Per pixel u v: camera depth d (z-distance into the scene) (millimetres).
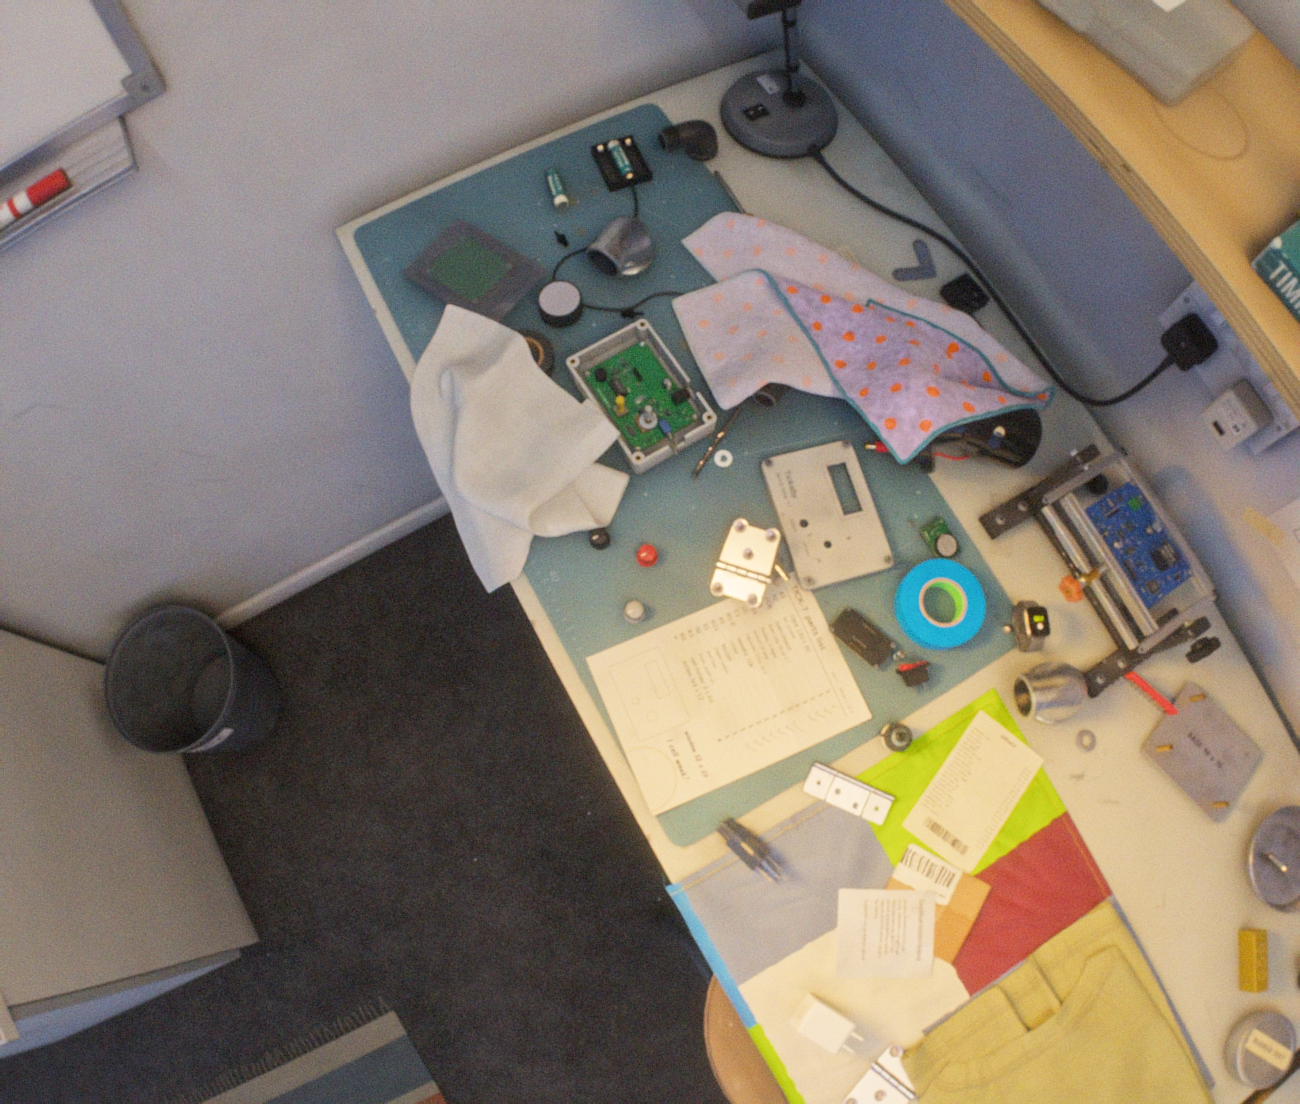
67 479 1013
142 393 965
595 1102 1413
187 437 1090
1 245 593
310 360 1097
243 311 947
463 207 892
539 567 778
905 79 847
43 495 1009
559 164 909
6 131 566
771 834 714
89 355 860
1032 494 777
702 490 800
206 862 1452
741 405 824
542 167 907
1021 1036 654
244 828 1545
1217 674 753
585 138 920
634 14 844
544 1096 1415
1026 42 434
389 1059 1425
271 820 1550
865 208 897
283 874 1522
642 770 727
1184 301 645
